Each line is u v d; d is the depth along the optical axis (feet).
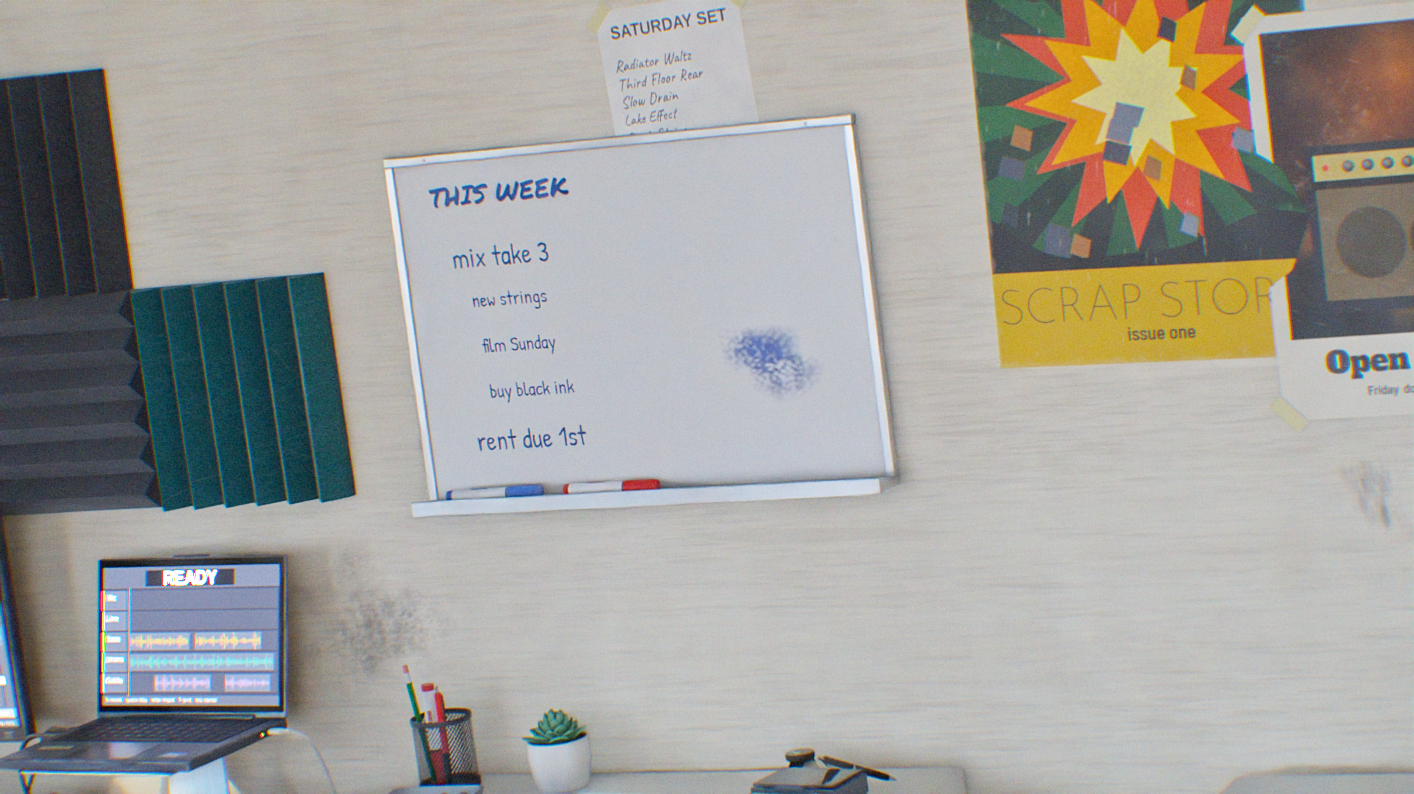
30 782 17.065
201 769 16.776
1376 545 14.823
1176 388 15.052
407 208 16.309
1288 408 14.863
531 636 16.475
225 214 16.741
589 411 16.117
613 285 15.964
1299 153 14.669
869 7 15.307
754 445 15.823
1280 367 14.852
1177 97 14.833
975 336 15.369
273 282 16.583
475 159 16.117
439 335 16.354
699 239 15.760
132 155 16.888
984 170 15.222
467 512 16.247
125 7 16.768
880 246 15.472
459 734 16.541
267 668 16.578
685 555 16.093
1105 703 15.417
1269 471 14.952
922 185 15.348
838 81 15.420
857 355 15.557
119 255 16.936
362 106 16.357
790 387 15.708
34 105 16.973
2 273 17.228
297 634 16.973
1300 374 14.822
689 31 15.651
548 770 16.060
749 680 16.072
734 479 15.890
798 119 15.471
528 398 16.228
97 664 17.458
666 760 16.306
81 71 16.823
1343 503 14.849
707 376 15.857
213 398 16.761
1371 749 14.979
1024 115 15.110
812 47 15.441
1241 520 15.037
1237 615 15.114
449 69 16.150
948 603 15.628
